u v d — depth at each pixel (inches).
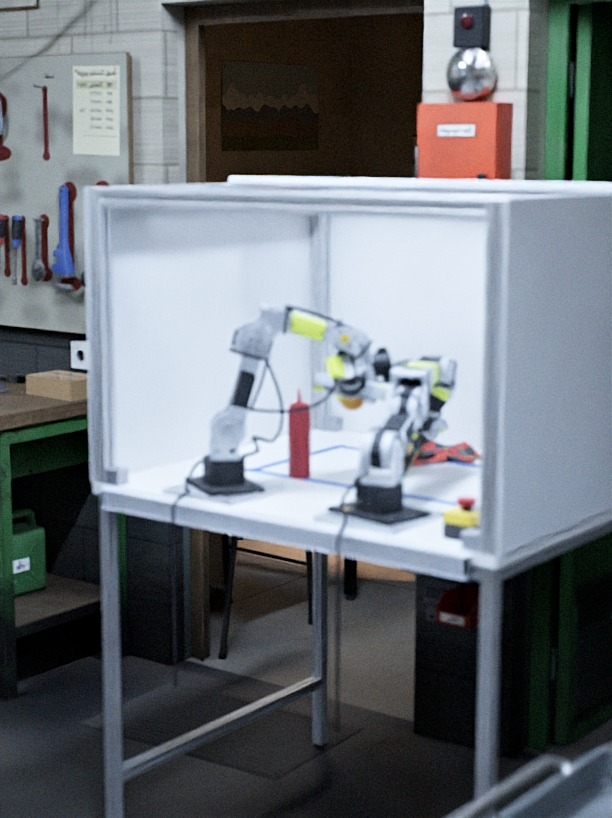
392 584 231.81
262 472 141.24
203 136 187.34
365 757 166.51
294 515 125.00
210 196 124.38
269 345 130.61
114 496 134.17
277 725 174.98
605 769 88.14
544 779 160.85
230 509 127.50
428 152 158.26
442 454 145.42
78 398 187.64
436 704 171.05
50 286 196.81
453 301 151.70
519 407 112.48
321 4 172.65
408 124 363.97
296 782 159.97
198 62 184.39
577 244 117.12
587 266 118.85
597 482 124.28
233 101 337.30
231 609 219.23
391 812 152.84
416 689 172.44
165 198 127.80
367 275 157.50
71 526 203.04
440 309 152.74
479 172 154.95
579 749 168.83
